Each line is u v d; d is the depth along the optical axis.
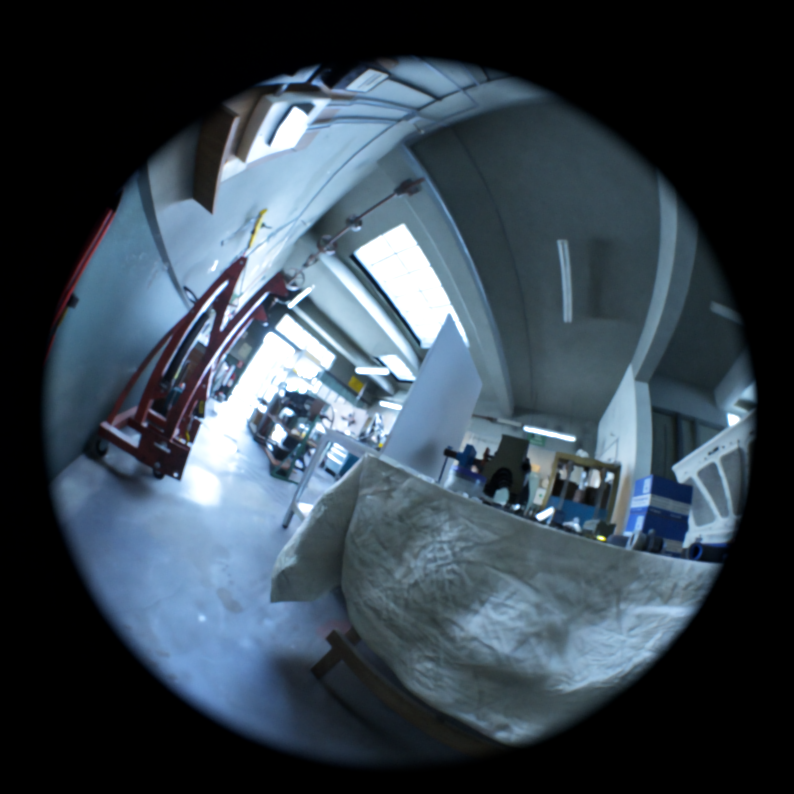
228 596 0.375
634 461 1.465
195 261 0.551
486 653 0.135
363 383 8.455
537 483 3.705
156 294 0.400
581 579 0.150
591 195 0.566
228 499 1.004
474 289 2.350
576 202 0.756
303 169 0.556
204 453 1.300
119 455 0.378
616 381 2.369
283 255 2.685
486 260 2.128
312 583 0.366
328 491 0.506
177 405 0.601
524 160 0.652
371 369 5.081
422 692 0.118
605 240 0.886
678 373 1.117
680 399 1.099
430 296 3.712
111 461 0.300
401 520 0.383
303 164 0.499
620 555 0.130
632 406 1.774
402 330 4.628
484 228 1.694
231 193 0.337
